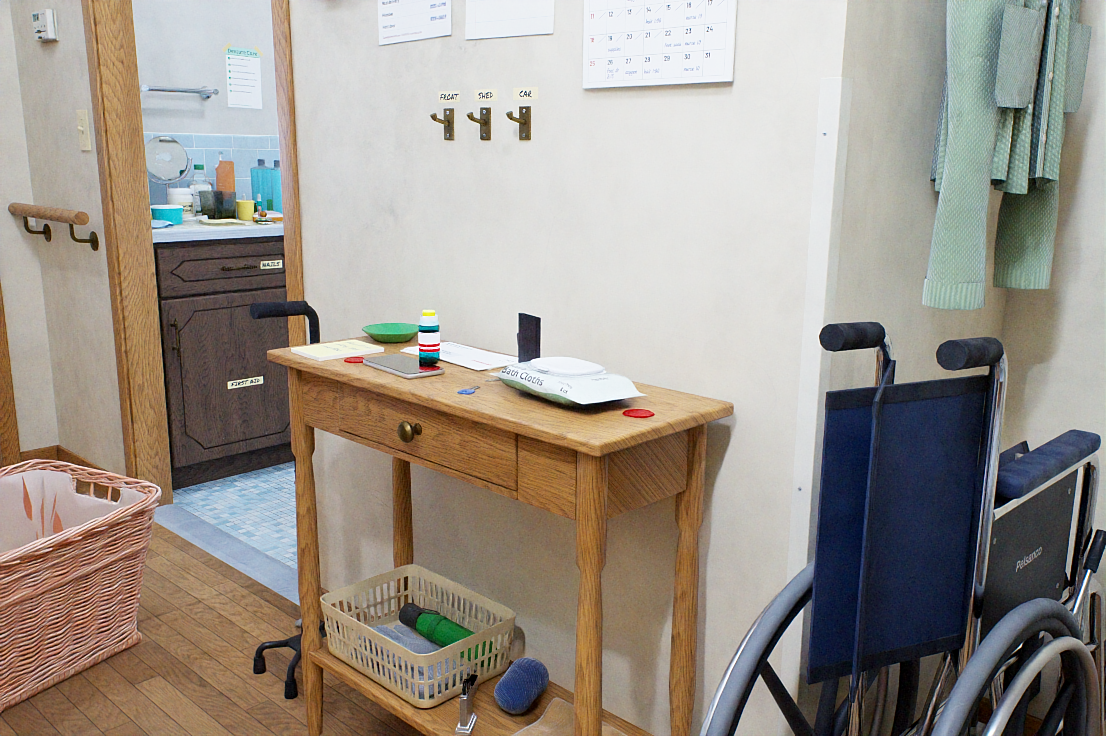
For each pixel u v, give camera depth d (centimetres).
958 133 134.7
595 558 131.9
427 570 199.2
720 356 148.0
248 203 346.0
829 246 133.0
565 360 149.3
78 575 207.5
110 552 213.6
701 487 146.8
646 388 153.0
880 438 109.6
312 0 206.6
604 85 154.2
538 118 166.7
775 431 143.2
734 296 144.7
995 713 107.6
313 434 181.5
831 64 129.0
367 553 224.0
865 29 130.7
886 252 145.3
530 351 159.2
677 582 150.7
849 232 136.6
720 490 151.8
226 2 370.2
